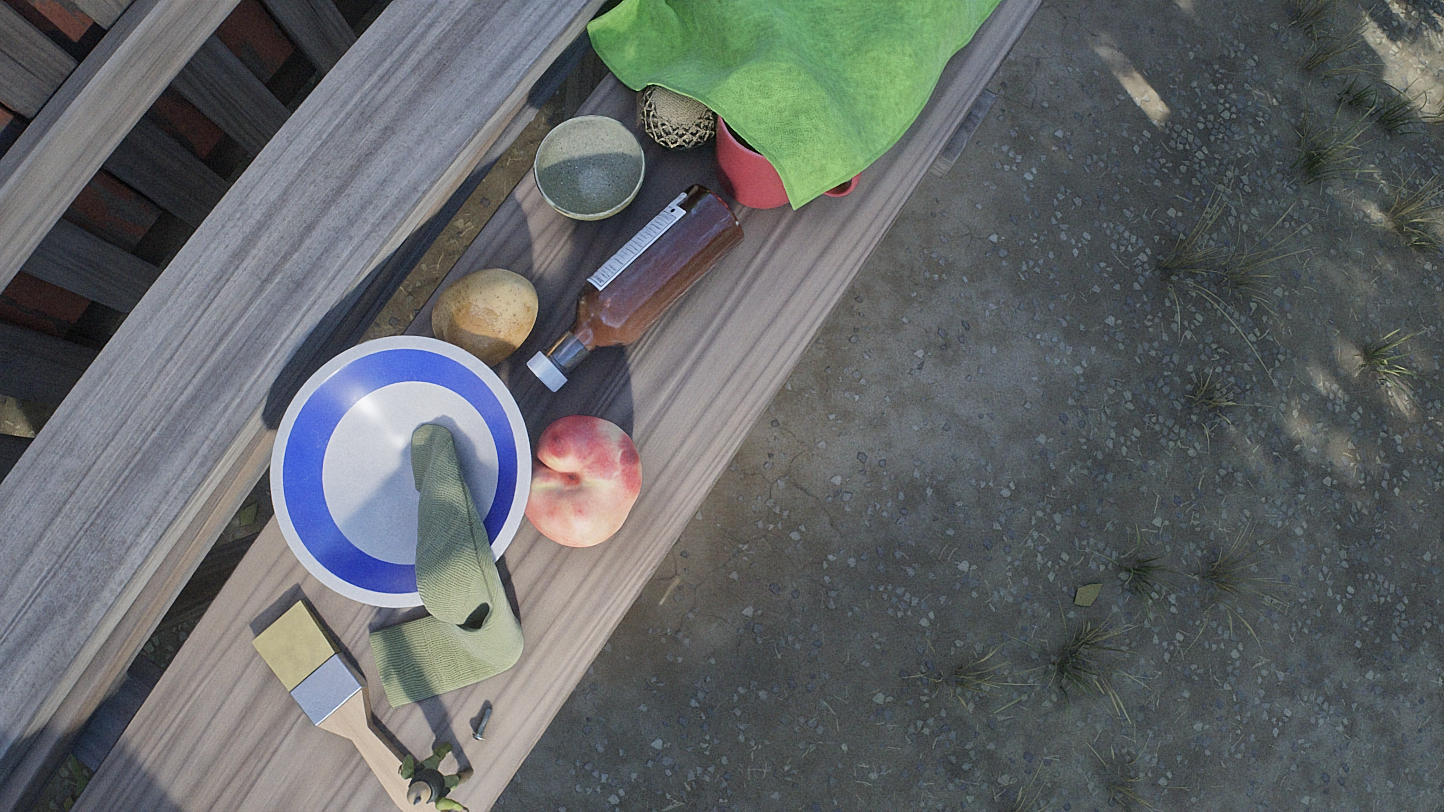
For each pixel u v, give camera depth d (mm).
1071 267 1487
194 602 773
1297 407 1476
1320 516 1450
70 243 763
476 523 572
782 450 1413
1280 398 1477
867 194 696
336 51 943
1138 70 1554
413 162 630
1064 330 1470
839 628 1378
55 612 568
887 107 647
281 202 620
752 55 627
